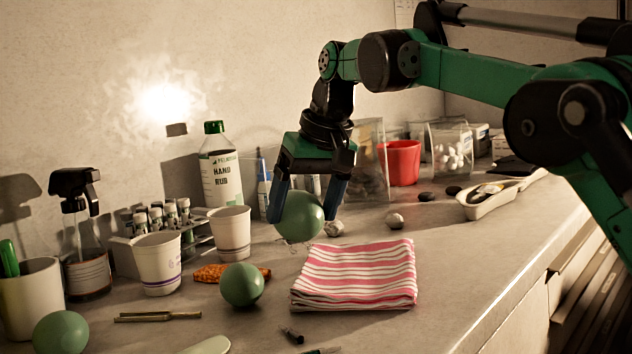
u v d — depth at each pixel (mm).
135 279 935
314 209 635
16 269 744
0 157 839
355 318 720
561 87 278
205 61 1135
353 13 1540
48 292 762
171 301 832
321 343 668
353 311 739
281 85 1316
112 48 974
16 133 855
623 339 1479
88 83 942
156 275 844
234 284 757
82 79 933
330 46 562
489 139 1697
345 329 695
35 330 679
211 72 1148
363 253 904
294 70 1352
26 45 863
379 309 734
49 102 892
